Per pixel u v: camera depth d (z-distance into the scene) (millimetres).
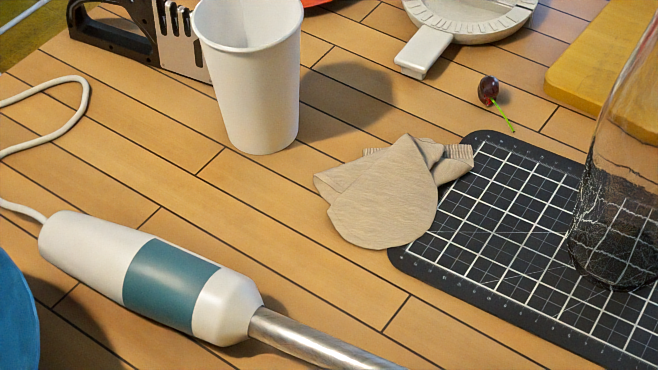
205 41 696
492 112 816
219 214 749
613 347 646
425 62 834
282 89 737
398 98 834
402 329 667
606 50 842
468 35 858
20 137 821
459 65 861
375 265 707
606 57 835
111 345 668
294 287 696
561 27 892
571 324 660
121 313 687
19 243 737
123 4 845
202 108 836
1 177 788
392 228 721
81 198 768
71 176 785
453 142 793
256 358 656
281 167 782
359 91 842
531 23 898
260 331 629
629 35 855
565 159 770
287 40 701
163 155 798
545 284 685
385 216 725
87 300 696
